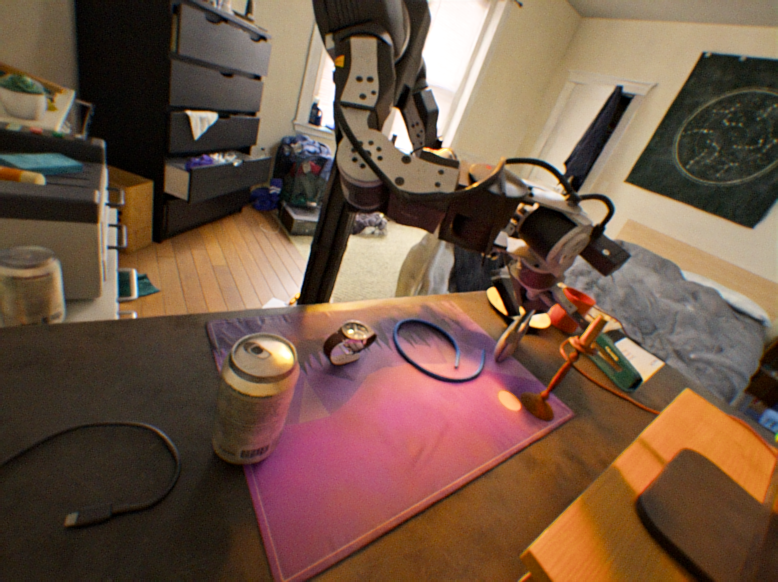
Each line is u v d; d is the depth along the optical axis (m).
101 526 0.258
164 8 1.406
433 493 0.371
